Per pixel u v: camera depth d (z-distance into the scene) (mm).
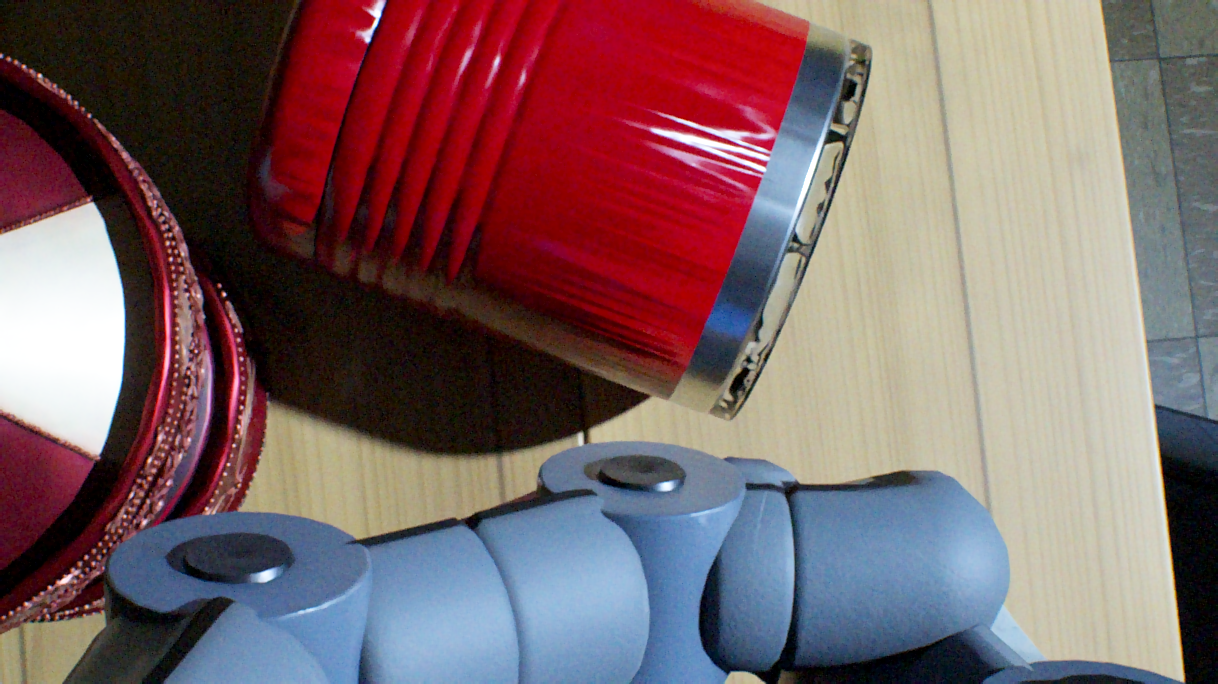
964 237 414
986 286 413
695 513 127
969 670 127
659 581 127
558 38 326
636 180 324
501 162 325
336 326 402
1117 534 408
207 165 405
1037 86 420
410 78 323
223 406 362
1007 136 418
